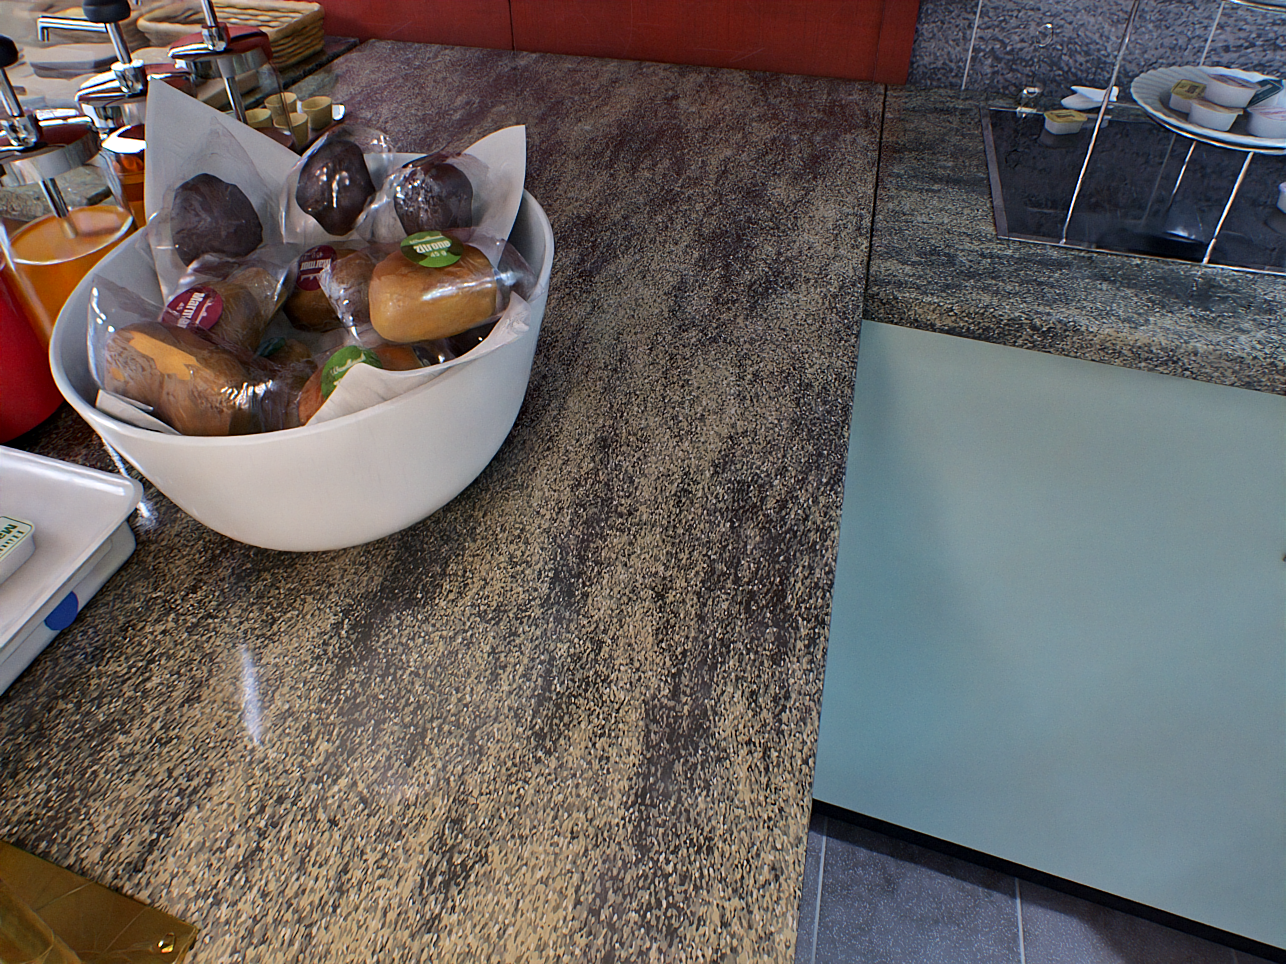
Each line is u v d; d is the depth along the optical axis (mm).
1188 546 807
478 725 430
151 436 376
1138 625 881
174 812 400
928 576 940
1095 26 1027
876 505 908
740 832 385
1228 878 1055
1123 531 822
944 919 1233
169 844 389
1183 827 1031
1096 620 896
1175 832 1041
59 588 430
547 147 998
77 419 630
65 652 471
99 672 461
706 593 490
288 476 394
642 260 786
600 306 728
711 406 620
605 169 945
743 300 729
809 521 530
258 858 383
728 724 426
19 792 410
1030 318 699
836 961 1196
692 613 479
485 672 454
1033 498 836
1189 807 1008
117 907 363
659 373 652
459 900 367
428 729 429
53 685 455
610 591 493
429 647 467
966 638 974
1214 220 812
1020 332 708
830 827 1339
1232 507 769
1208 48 1001
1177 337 670
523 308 428
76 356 450
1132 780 1014
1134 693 935
